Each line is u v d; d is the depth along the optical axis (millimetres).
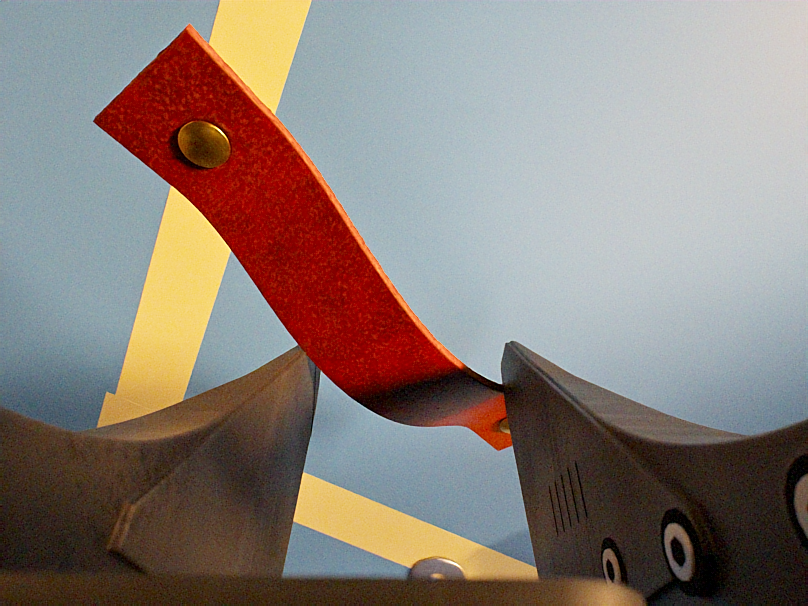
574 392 93
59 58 208
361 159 213
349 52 200
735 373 233
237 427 83
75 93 213
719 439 64
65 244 235
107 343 251
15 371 260
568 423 90
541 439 107
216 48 203
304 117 209
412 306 234
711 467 52
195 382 255
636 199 211
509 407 136
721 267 218
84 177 224
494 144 208
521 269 224
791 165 203
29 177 226
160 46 204
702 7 187
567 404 90
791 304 221
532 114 203
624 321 229
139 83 99
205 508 73
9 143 222
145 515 57
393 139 210
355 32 198
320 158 214
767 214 209
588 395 91
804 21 186
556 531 100
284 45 201
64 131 218
